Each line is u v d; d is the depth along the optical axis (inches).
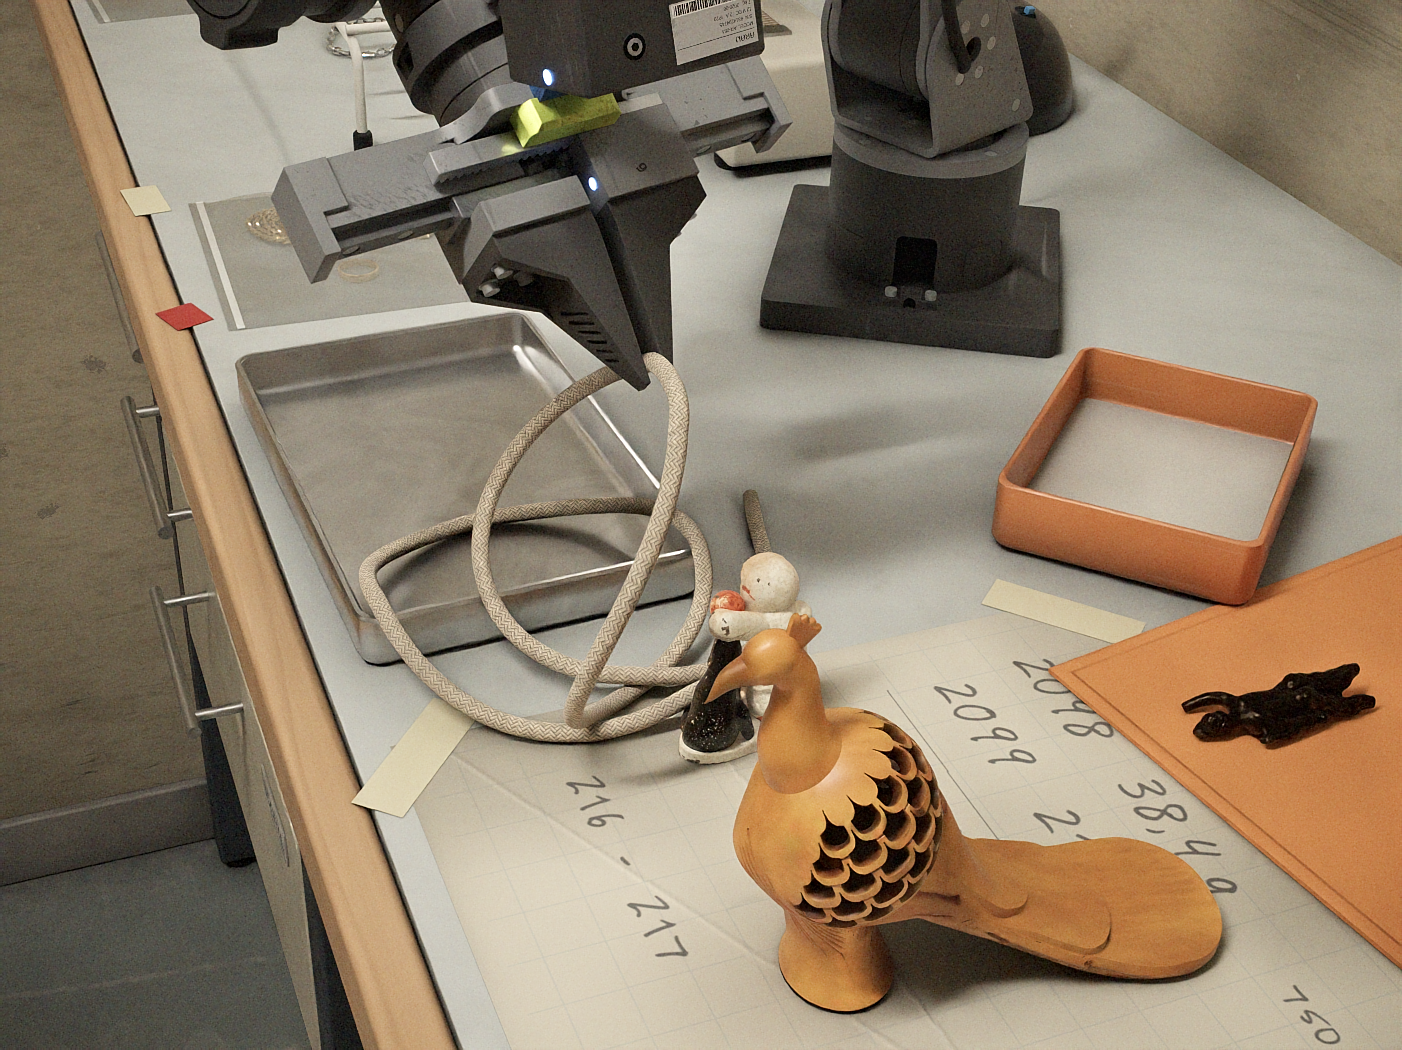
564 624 28.31
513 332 34.81
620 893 23.70
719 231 39.92
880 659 27.86
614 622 23.32
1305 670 27.85
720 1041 21.78
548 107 24.53
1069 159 43.83
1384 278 39.16
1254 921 23.68
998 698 27.19
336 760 25.61
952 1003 22.38
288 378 33.46
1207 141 45.05
